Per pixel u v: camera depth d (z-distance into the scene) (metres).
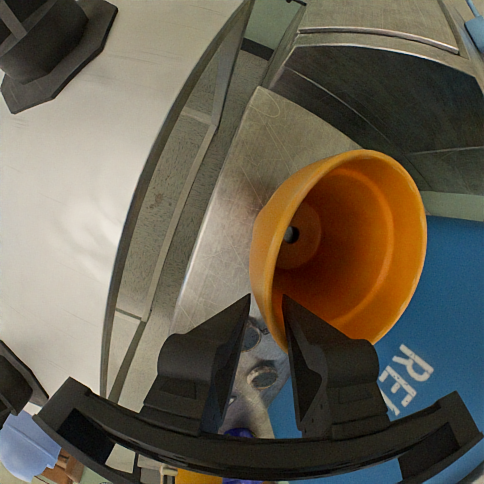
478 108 0.091
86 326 0.199
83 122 0.155
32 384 0.192
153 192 0.930
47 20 0.056
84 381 0.215
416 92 0.166
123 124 0.165
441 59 0.086
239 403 0.275
